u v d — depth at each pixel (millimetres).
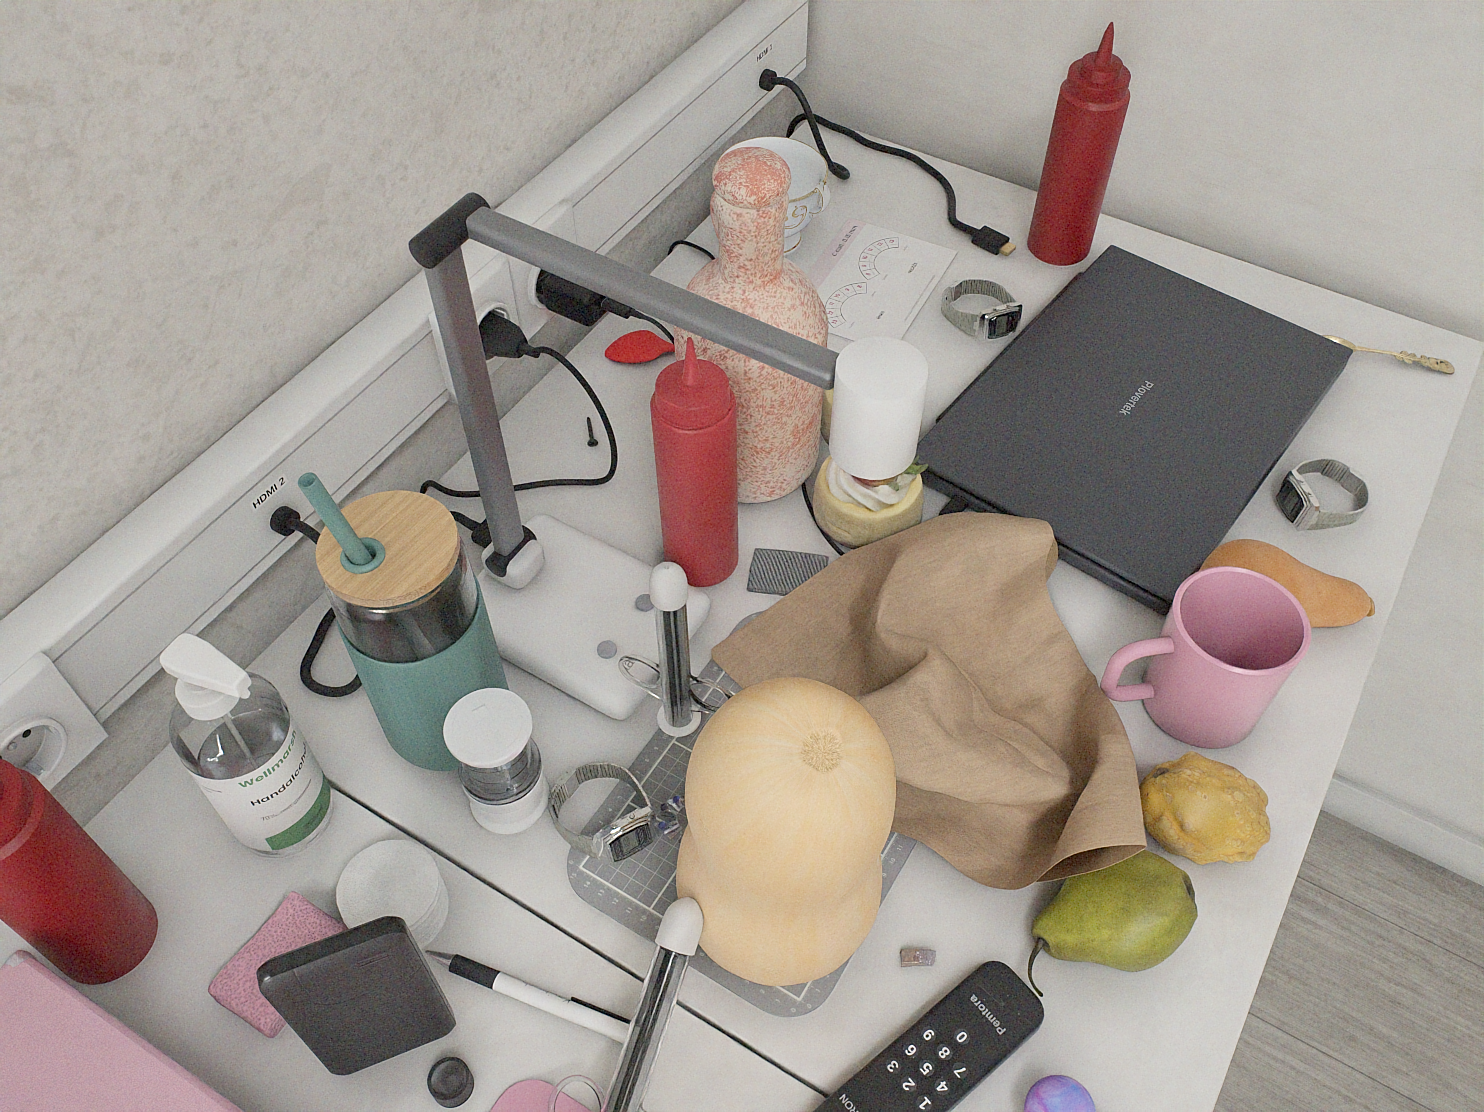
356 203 796
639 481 938
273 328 778
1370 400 991
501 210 917
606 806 768
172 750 796
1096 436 934
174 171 668
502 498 788
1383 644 1356
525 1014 692
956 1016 676
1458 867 1518
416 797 775
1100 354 990
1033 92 1132
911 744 688
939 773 693
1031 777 726
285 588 893
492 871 745
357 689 824
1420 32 932
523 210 917
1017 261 1099
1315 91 1001
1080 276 1050
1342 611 829
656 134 999
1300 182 1058
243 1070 674
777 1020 690
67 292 642
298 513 798
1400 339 1036
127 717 808
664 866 743
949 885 739
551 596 839
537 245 628
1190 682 751
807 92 1265
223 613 847
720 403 752
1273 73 1009
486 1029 687
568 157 958
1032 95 1135
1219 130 1064
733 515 836
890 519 870
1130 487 902
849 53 1208
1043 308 1060
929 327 1045
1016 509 889
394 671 679
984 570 802
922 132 1225
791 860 547
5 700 656
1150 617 860
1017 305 1021
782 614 852
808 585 870
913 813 762
